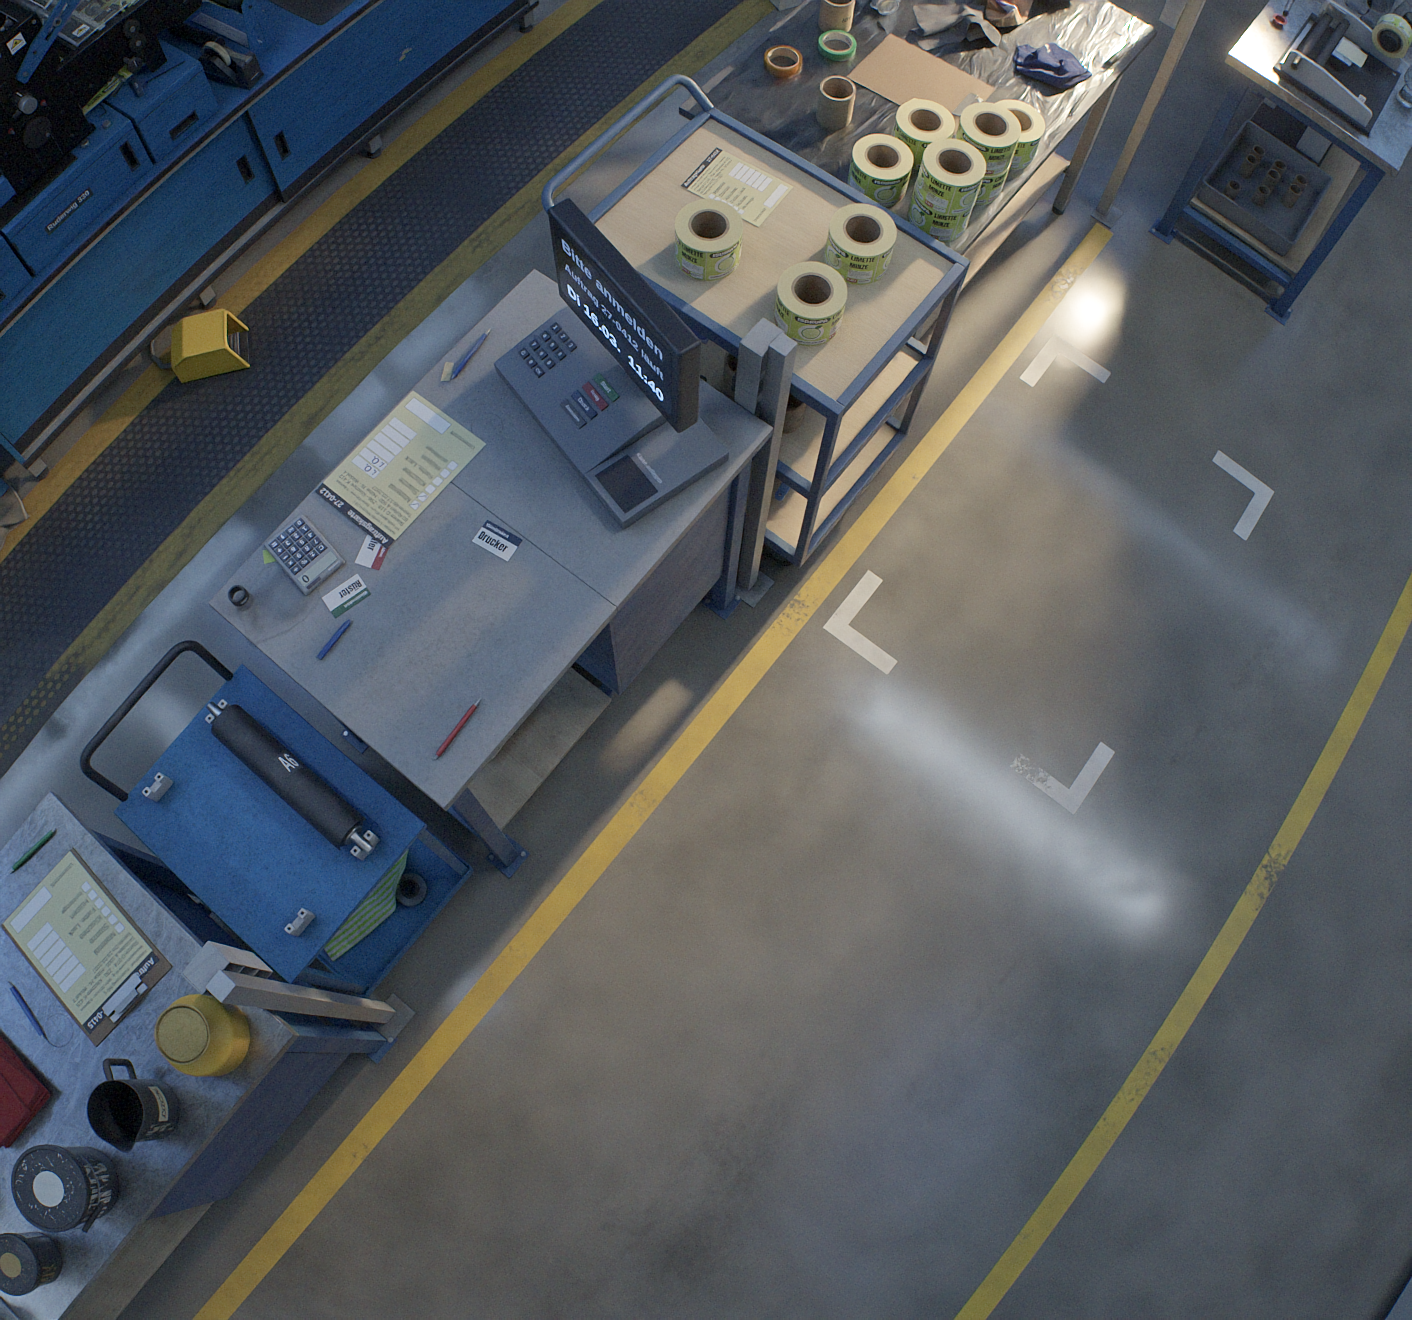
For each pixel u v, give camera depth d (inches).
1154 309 142.20
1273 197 140.39
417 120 151.37
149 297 131.83
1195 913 118.53
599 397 91.72
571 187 147.33
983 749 124.21
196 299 142.36
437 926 118.32
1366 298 144.04
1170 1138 111.16
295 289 142.30
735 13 157.92
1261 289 143.79
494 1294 106.79
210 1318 105.03
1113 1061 113.83
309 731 93.76
